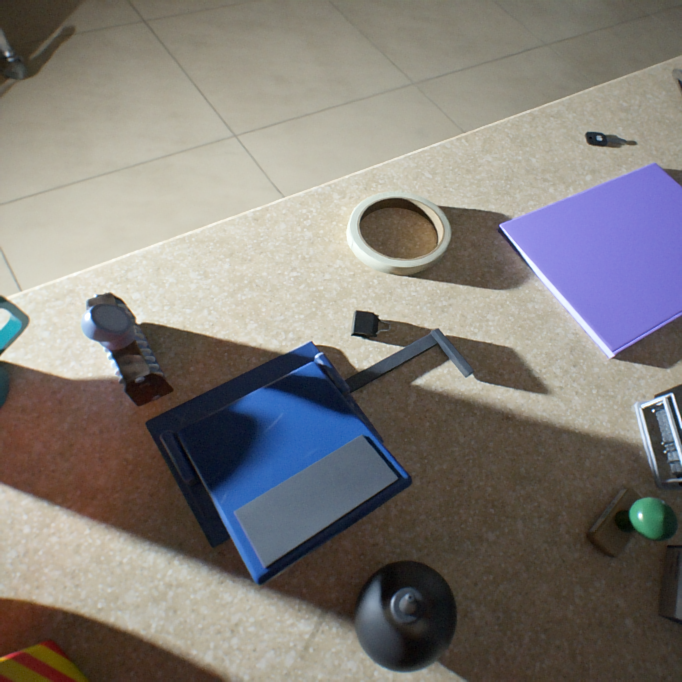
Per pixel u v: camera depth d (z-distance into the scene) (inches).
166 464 15.25
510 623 14.57
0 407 15.14
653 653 14.77
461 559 15.22
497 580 15.09
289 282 19.14
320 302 18.91
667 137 27.55
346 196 21.75
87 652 12.75
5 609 12.92
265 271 19.21
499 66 77.43
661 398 17.74
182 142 59.46
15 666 10.56
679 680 14.53
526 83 76.32
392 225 21.34
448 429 17.21
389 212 21.68
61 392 15.81
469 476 16.52
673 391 17.11
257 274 19.09
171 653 13.00
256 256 19.49
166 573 13.86
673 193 24.71
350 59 72.44
